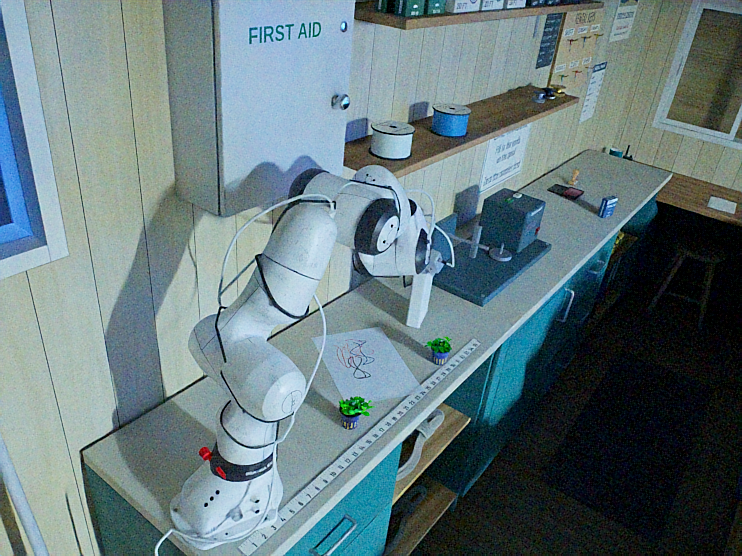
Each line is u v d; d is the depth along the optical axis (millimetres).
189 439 1348
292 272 997
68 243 1092
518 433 2747
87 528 1410
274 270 999
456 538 2244
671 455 2710
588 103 3221
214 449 1154
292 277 999
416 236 1444
